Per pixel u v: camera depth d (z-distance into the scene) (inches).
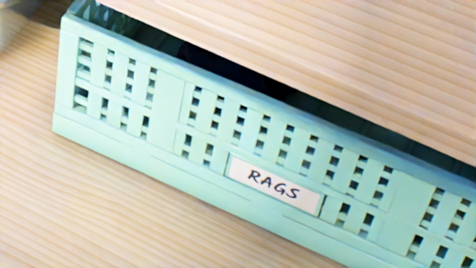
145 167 34.21
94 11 34.10
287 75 22.51
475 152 21.07
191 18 23.03
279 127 30.42
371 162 29.46
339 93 22.04
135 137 33.66
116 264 32.12
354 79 21.88
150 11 23.56
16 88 37.02
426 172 28.59
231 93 30.47
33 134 35.59
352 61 22.24
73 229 32.95
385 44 22.64
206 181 33.19
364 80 21.87
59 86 34.02
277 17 23.10
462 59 22.42
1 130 35.65
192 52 36.10
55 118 35.04
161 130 32.90
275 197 32.05
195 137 32.38
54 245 32.51
